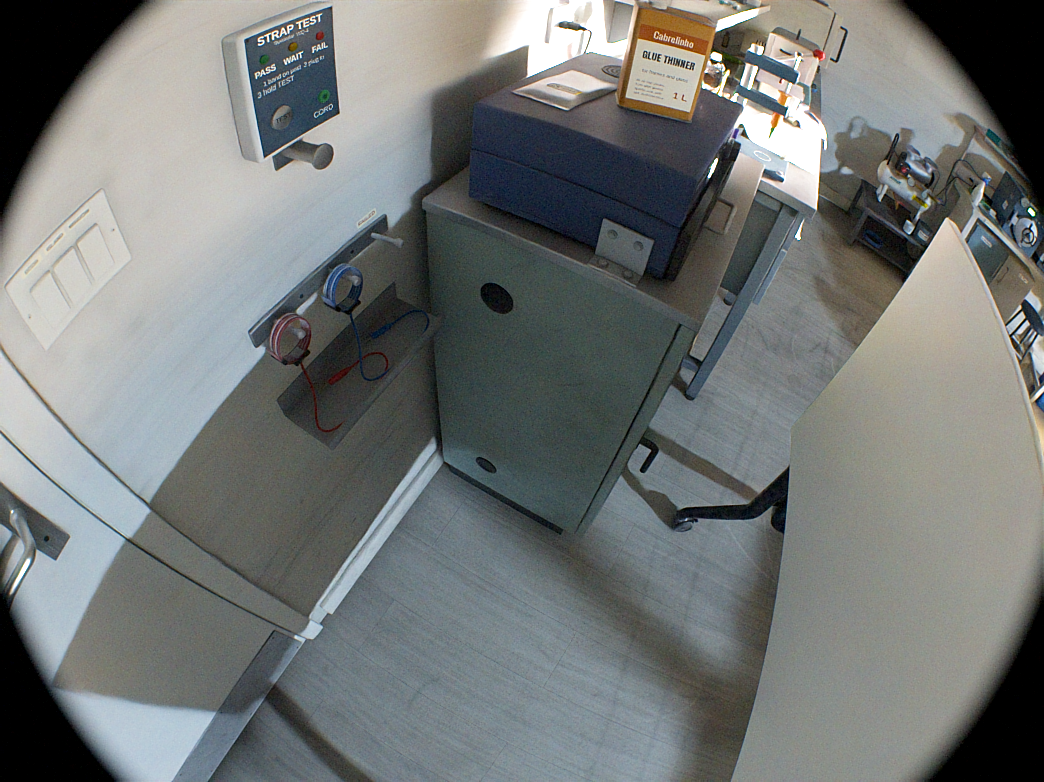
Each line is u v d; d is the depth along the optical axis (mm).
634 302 662
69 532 369
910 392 561
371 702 1099
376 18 443
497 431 1124
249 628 859
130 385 411
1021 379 324
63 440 326
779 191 985
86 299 308
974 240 1765
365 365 767
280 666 1061
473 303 841
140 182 314
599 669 1204
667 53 514
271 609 889
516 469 1214
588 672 1198
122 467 435
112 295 344
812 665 573
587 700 1154
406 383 1058
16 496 278
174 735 669
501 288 774
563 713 1131
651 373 743
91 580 416
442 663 1182
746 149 1045
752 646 1247
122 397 405
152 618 555
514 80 790
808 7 1367
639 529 1434
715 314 1944
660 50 512
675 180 522
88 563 407
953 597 343
